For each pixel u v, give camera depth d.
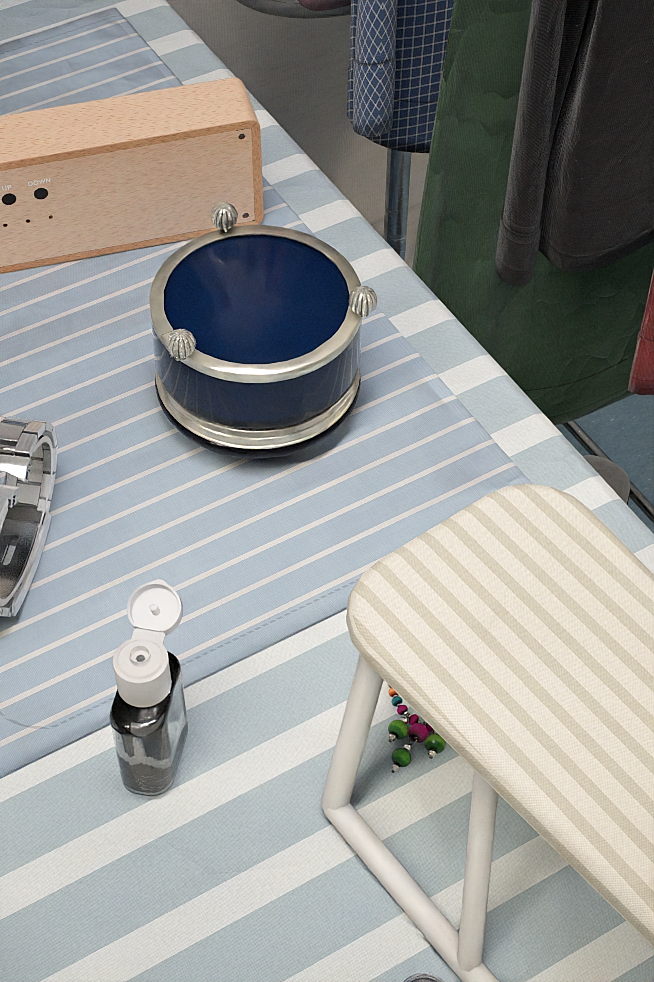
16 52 1.020
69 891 0.656
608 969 0.635
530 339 1.293
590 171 0.970
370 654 0.591
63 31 1.036
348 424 0.817
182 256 0.785
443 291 1.190
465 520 0.626
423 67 1.149
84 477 0.794
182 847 0.668
